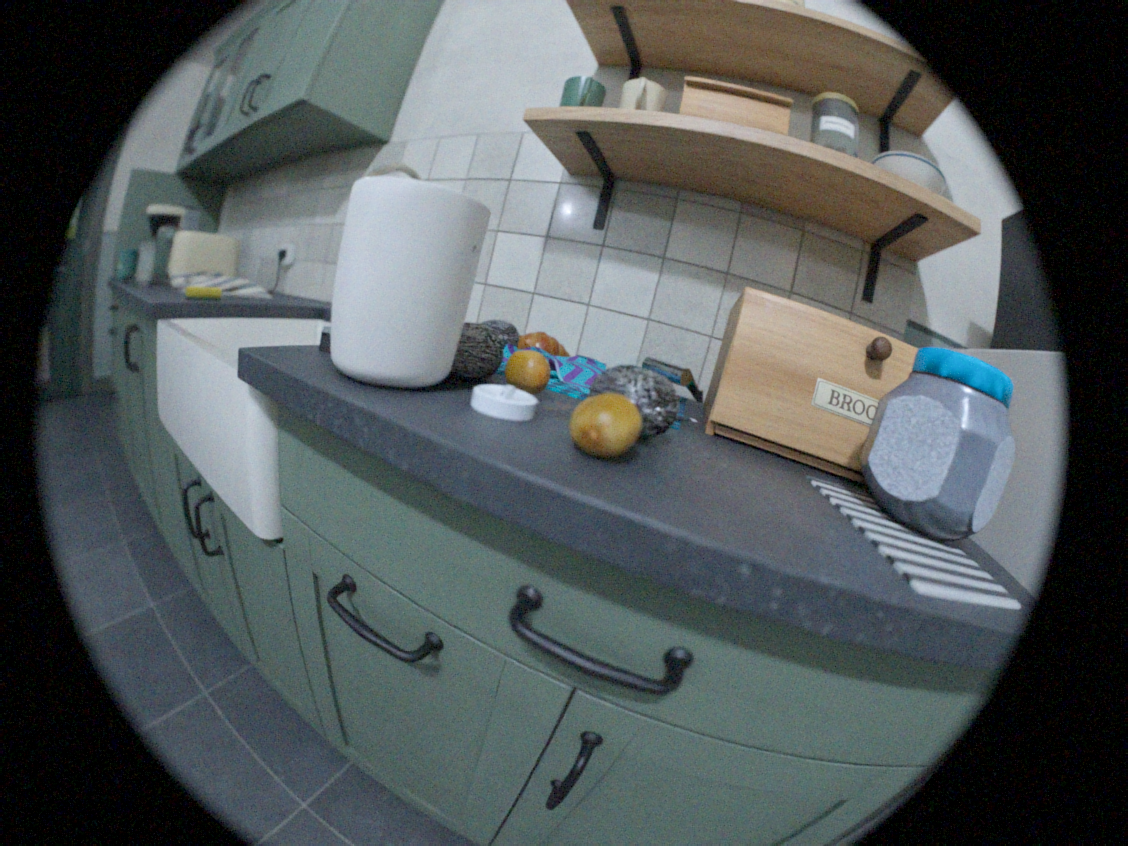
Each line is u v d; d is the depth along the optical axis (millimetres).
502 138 794
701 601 222
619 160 622
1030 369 222
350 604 385
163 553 886
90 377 1499
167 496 726
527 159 783
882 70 332
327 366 333
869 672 180
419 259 269
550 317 828
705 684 229
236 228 1325
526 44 726
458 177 856
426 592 315
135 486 1086
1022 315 262
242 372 325
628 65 649
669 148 522
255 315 748
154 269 878
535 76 739
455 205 268
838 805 194
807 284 617
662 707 246
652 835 289
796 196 519
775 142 403
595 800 306
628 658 249
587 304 797
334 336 293
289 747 559
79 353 1369
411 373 304
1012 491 231
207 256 889
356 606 368
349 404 259
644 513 196
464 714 348
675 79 628
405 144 902
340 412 264
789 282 631
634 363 777
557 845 360
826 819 196
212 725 499
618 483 229
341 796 501
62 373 1247
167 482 674
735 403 422
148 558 827
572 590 257
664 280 725
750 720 219
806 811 212
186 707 495
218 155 932
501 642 292
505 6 717
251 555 490
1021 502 210
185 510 505
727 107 423
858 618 151
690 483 259
